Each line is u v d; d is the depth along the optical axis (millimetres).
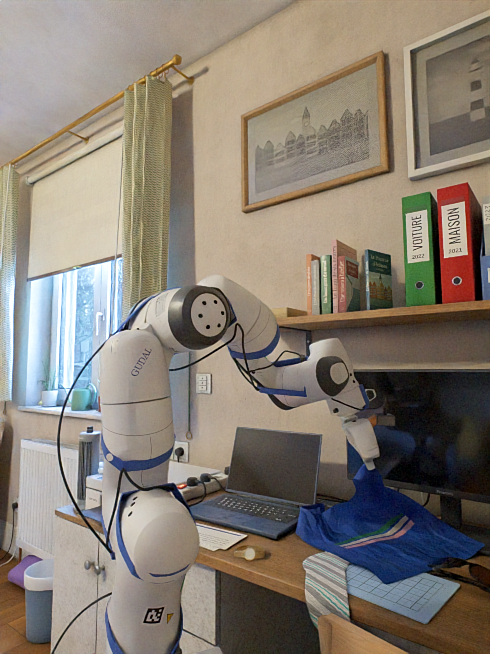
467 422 1073
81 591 1581
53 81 2176
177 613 642
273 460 1363
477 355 1221
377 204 1436
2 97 2303
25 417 2765
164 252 1847
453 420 1094
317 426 1507
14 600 2163
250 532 1097
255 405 1675
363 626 1278
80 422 2387
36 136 2689
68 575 1638
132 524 582
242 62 1856
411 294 1121
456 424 1089
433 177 1332
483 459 1045
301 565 921
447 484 1091
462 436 1078
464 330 1246
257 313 797
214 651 873
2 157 2954
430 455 1122
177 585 611
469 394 1075
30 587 1830
